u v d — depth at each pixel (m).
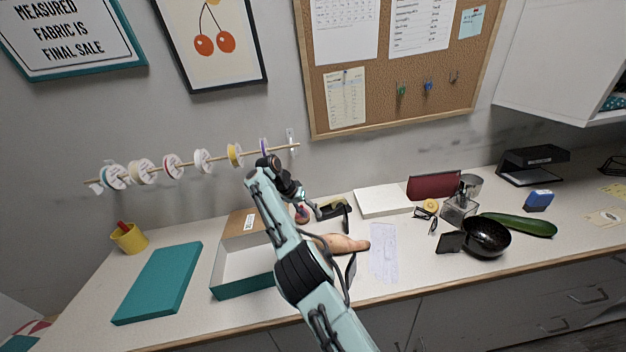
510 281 0.605
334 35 0.612
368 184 0.950
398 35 0.634
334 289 0.242
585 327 1.068
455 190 0.818
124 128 0.680
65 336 0.578
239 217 0.859
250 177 0.398
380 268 0.621
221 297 0.595
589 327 1.136
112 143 0.700
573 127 0.937
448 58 0.692
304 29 0.595
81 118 0.647
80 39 0.536
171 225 0.919
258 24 0.583
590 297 0.832
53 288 1.027
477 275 0.572
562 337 1.116
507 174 0.889
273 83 0.670
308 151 0.818
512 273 0.568
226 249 0.730
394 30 0.626
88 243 0.909
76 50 0.547
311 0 0.562
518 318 0.847
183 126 0.702
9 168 0.697
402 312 0.616
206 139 0.736
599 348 1.063
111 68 0.578
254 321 0.547
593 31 0.515
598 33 0.507
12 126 0.633
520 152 0.825
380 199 0.836
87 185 0.767
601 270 0.701
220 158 0.677
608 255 0.591
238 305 0.587
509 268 0.576
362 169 0.900
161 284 0.643
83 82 0.599
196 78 0.618
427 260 0.626
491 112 0.838
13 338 0.873
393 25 0.619
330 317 0.220
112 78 0.603
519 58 0.686
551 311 0.858
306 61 0.633
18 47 0.528
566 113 0.593
